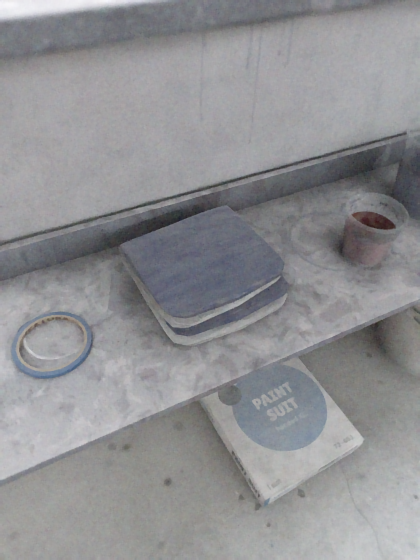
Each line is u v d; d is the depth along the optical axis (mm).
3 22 150
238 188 719
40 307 603
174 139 640
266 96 661
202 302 539
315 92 697
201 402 1049
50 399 516
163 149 642
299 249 694
